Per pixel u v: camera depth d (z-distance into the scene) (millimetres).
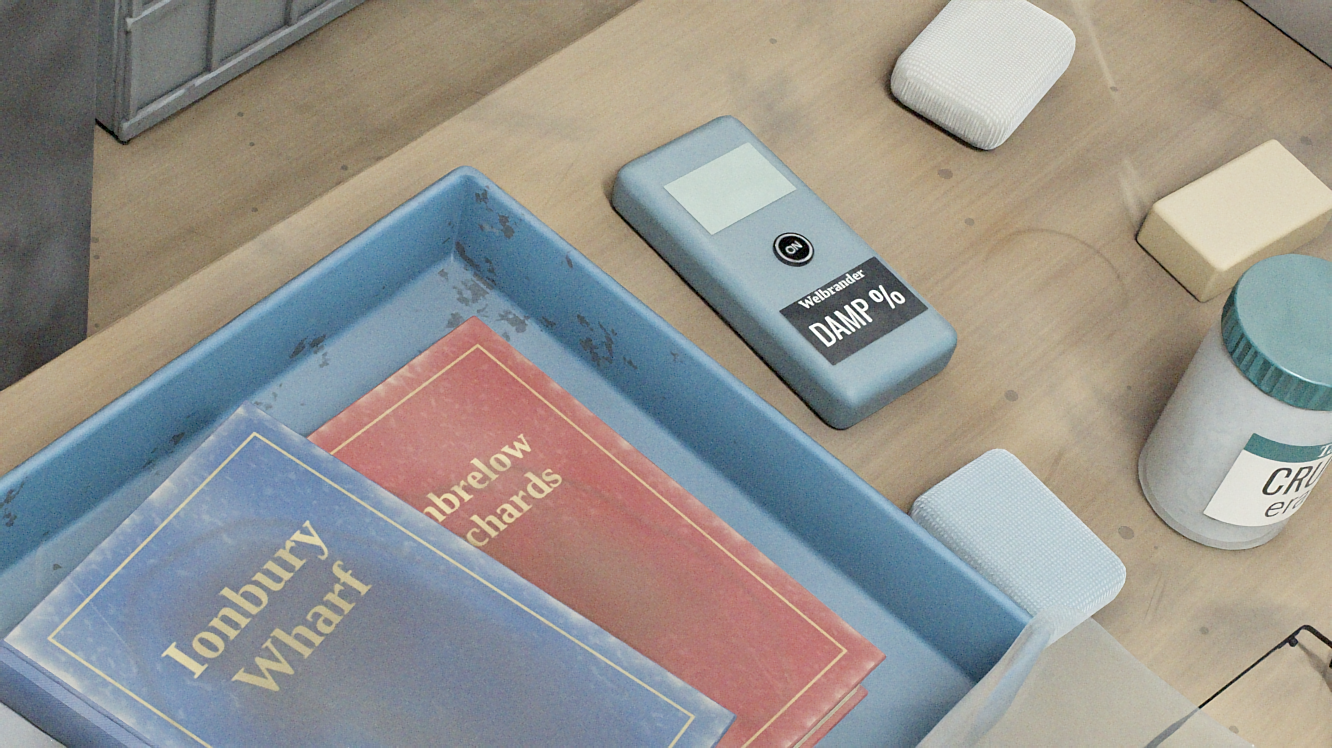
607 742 798
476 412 897
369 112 1844
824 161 1046
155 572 803
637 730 803
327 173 1802
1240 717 920
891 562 895
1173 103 1108
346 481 838
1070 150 1078
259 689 785
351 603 810
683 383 919
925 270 1021
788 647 863
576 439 898
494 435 893
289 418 913
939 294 1015
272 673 789
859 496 887
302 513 827
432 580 821
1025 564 915
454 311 956
